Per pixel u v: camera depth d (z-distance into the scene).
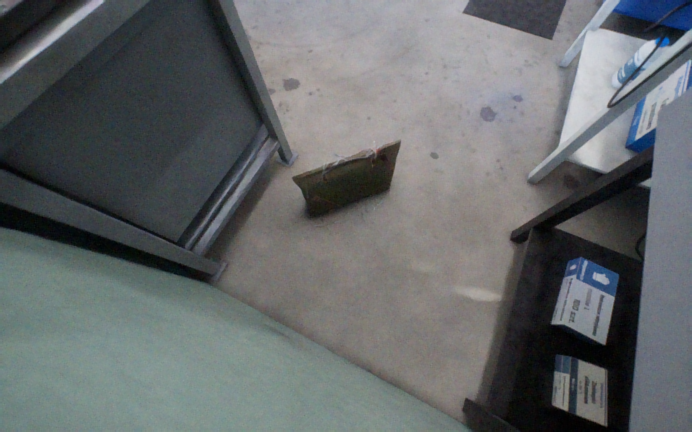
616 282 0.920
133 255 0.903
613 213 1.264
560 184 1.323
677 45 0.712
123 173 0.695
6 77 0.413
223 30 0.776
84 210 0.600
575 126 1.189
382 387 0.859
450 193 1.315
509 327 0.932
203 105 0.834
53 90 0.481
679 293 0.391
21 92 0.431
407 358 1.057
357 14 1.812
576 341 0.913
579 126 1.189
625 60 1.329
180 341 0.393
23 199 0.499
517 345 0.912
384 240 1.233
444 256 1.202
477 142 1.421
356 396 0.591
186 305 0.613
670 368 0.363
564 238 1.045
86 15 0.465
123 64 0.600
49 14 0.466
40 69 0.440
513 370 0.885
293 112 1.514
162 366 0.298
